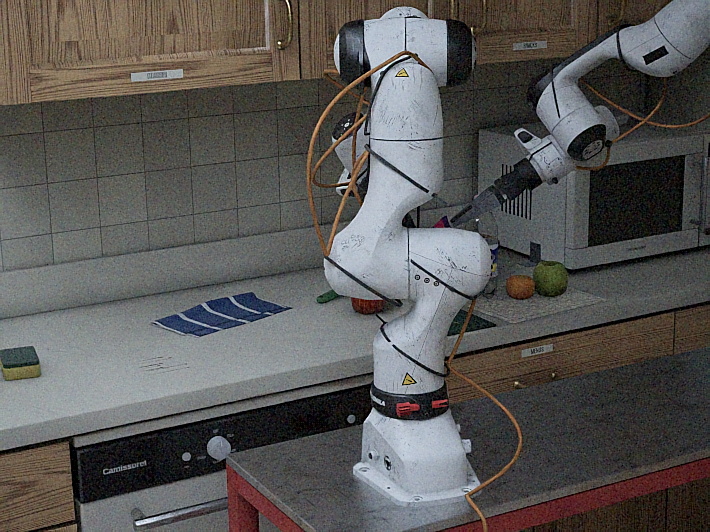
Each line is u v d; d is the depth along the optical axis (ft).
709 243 10.527
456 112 10.639
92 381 7.840
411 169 6.388
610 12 9.858
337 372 8.141
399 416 6.572
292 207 10.076
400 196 6.414
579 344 9.138
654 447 7.106
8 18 7.658
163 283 9.631
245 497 6.967
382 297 6.538
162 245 9.605
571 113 8.339
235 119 9.679
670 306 9.446
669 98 11.376
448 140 10.659
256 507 6.850
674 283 9.650
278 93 9.808
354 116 7.929
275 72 8.586
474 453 7.071
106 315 9.132
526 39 9.528
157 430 7.695
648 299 9.324
